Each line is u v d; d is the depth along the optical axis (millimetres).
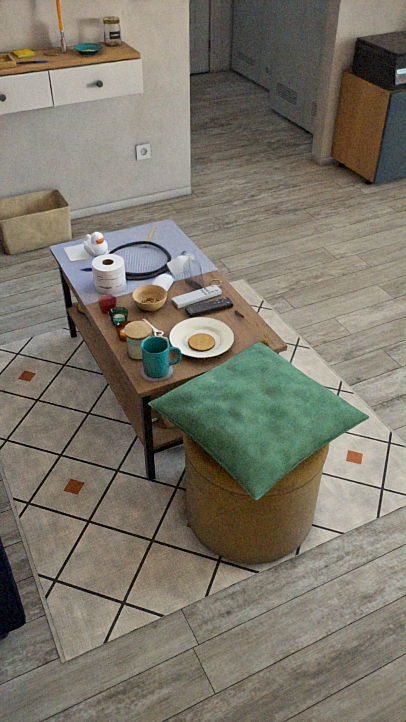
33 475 2118
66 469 2138
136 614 1752
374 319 2795
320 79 3773
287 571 1861
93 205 3485
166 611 1760
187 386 1736
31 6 2788
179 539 1934
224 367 1799
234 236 3338
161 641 1701
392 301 2900
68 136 3198
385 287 2986
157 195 3616
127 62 2845
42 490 2071
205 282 2245
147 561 1877
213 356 1938
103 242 2360
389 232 3380
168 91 3294
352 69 3614
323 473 2132
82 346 2632
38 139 3140
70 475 2119
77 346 2632
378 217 3506
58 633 1711
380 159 3616
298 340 2672
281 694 1601
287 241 3302
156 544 1921
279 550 1842
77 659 1664
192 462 1714
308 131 4454
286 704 1583
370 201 3651
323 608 1775
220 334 2004
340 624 1740
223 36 5313
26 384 2455
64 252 2389
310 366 2546
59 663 1656
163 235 2491
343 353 2617
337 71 3679
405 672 1644
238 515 1721
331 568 1869
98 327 2046
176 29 3126
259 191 3739
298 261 3155
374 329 2741
